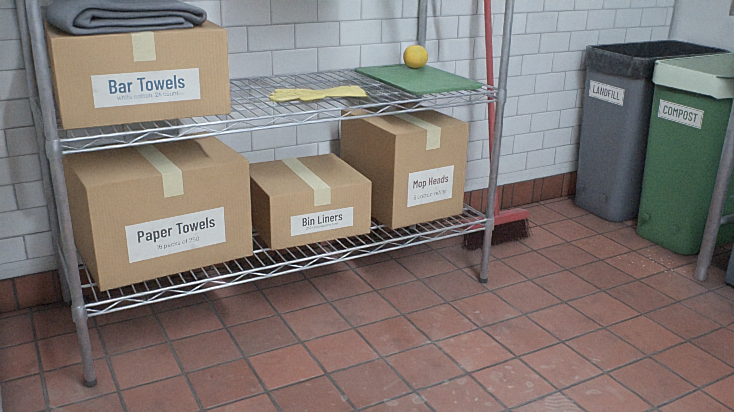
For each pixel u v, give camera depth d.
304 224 1.901
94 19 1.519
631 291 2.171
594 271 2.294
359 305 2.060
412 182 2.010
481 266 2.188
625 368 1.789
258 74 2.095
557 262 2.350
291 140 2.226
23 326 1.909
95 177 1.616
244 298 2.083
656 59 2.412
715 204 2.144
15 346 1.819
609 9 2.690
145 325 1.931
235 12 1.996
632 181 2.623
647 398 1.675
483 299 2.108
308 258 1.856
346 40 2.195
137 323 1.940
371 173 2.079
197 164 1.716
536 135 2.734
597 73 2.587
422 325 1.965
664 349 1.873
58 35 1.474
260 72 2.096
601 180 2.675
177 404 1.620
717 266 2.345
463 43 2.414
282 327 1.939
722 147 2.262
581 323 1.990
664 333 1.948
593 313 2.043
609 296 2.139
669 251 2.447
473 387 1.705
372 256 2.363
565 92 2.729
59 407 1.597
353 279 2.209
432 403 1.645
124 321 1.948
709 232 2.180
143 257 1.689
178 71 1.576
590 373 1.767
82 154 1.770
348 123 2.148
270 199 1.830
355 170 2.030
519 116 2.656
